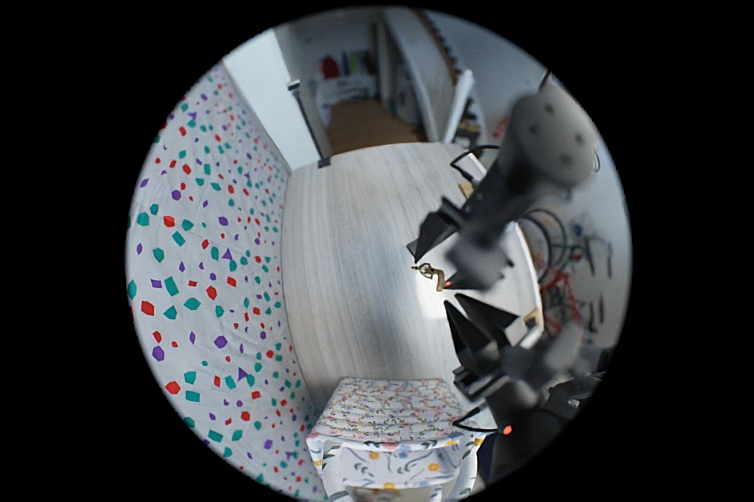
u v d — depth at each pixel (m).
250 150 0.252
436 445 0.085
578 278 0.538
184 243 0.092
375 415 0.173
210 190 0.143
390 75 1.422
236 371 0.128
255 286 0.271
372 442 0.104
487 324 0.113
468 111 1.142
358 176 0.488
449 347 0.331
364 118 2.014
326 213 0.450
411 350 0.336
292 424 0.161
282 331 0.320
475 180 0.126
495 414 0.054
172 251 0.066
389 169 0.492
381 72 1.325
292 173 0.522
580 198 0.373
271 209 0.388
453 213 0.123
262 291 0.292
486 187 0.102
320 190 0.479
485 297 0.361
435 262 0.395
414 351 0.335
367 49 0.983
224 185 0.182
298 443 0.124
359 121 1.978
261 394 0.150
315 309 0.373
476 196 0.112
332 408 0.180
